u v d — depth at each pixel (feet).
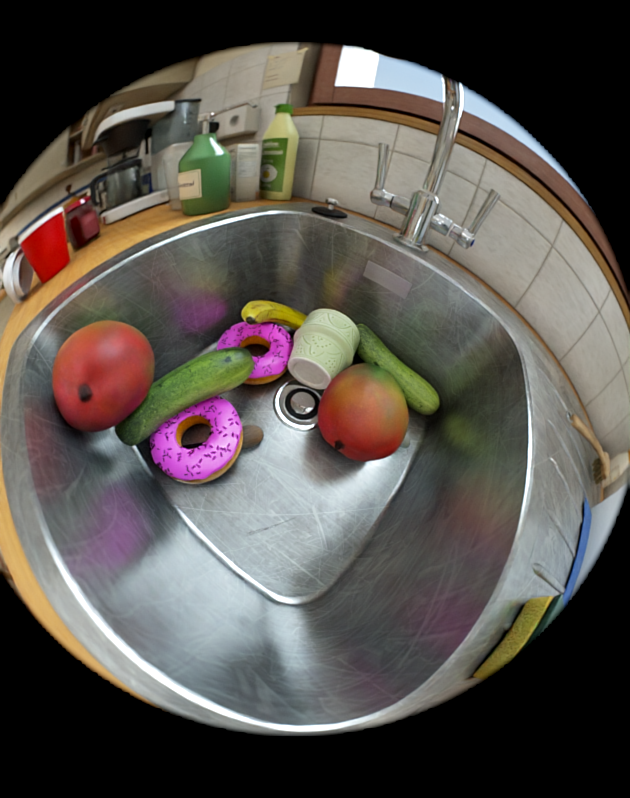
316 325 0.780
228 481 0.692
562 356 0.527
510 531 0.178
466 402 0.673
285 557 0.570
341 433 0.625
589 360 0.329
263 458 0.753
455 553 0.264
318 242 0.852
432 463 0.641
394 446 0.607
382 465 0.779
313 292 1.063
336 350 0.775
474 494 0.346
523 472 0.235
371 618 0.271
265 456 0.758
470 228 0.472
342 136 0.609
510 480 0.261
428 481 0.583
